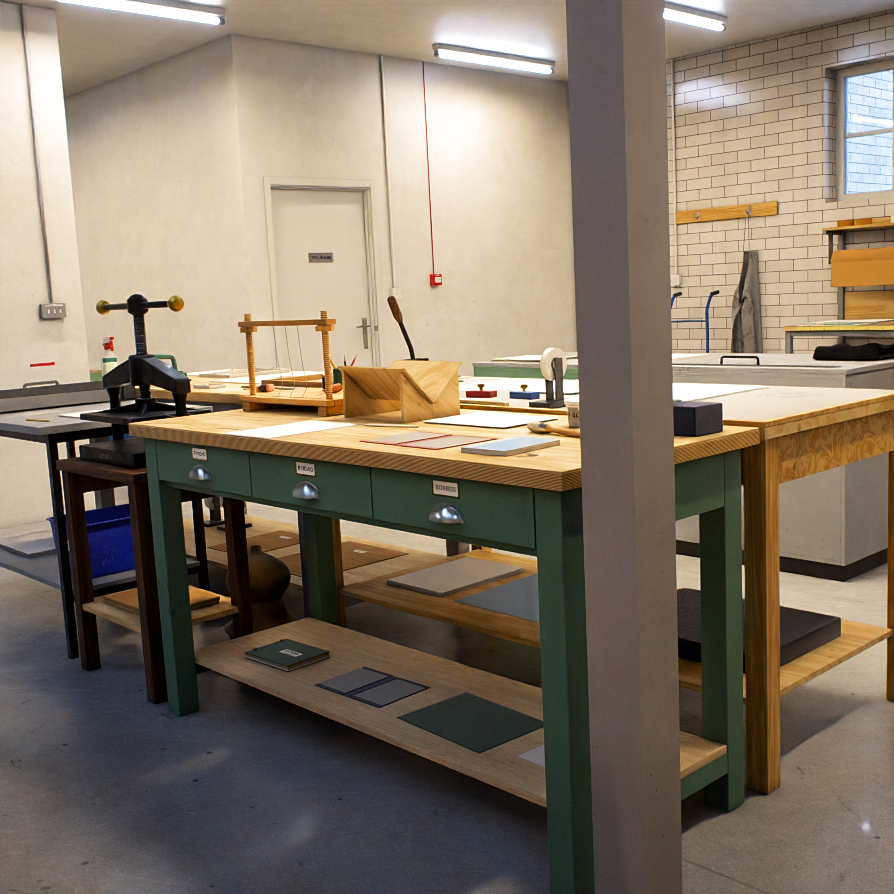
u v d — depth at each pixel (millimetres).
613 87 1828
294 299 7756
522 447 2257
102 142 8684
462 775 2817
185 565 3289
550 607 2112
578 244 1928
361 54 7934
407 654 3268
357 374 3046
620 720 2006
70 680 3691
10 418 4104
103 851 2511
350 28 7200
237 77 7247
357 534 5750
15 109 6269
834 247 7913
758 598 2570
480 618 3430
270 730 3176
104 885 2362
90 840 2567
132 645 4043
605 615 1999
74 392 4497
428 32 7419
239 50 7243
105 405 4459
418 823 2573
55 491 3829
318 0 6485
